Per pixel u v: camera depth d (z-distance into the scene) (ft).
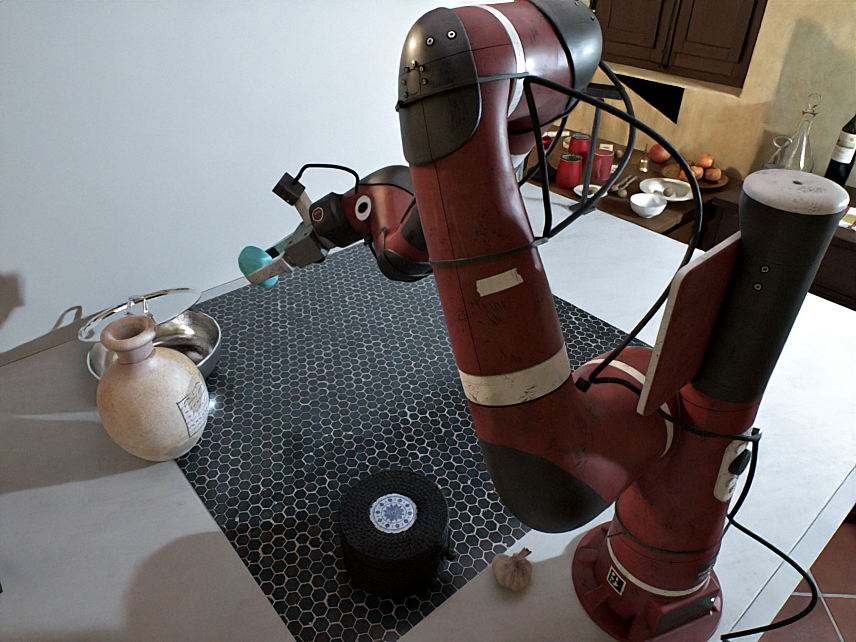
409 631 2.652
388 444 3.563
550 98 1.850
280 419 3.736
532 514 1.935
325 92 4.869
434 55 1.563
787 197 1.584
